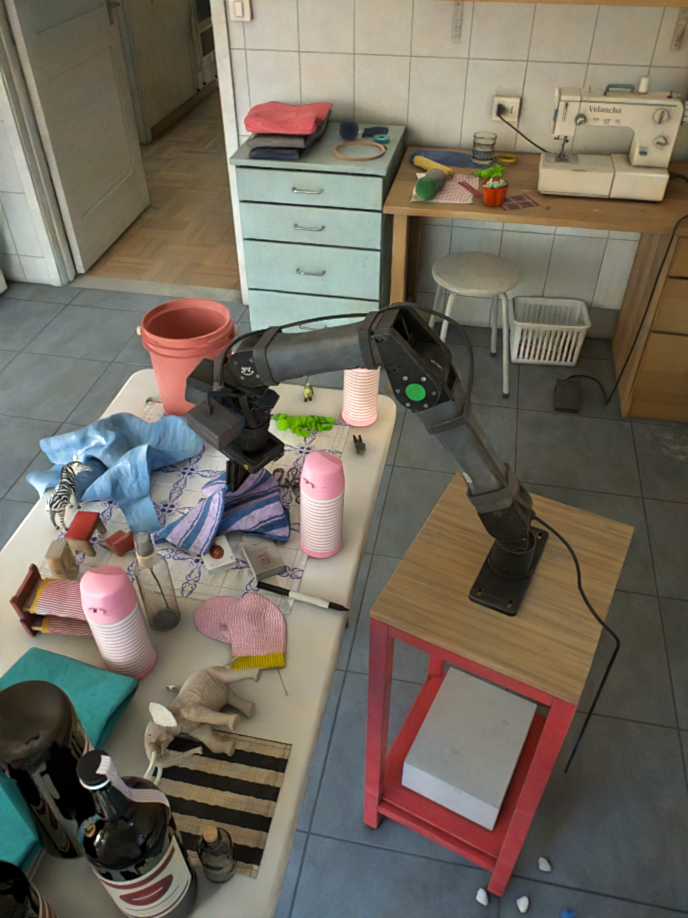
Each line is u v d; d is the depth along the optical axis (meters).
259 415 1.079
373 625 1.101
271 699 1.008
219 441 1.015
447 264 2.629
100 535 1.242
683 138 2.547
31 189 3.175
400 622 1.066
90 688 0.947
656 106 2.176
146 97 4.976
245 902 0.817
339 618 1.111
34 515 1.281
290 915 1.463
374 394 1.426
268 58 2.648
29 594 1.060
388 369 0.929
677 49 2.376
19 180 3.172
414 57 2.550
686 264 2.253
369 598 2.063
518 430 2.636
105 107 3.628
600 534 1.196
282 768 0.933
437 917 1.458
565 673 1.000
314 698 1.009
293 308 2.783
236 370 1.035
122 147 3.849
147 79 4.957
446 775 1.422
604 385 2.846
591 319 3.061
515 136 2.652
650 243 2.583
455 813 1.466
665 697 1.824
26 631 1.071
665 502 2.351
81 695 0.939
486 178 2.471
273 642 1.075
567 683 0.988
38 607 1.036
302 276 2.686
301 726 0.977
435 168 2.366
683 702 1.813
